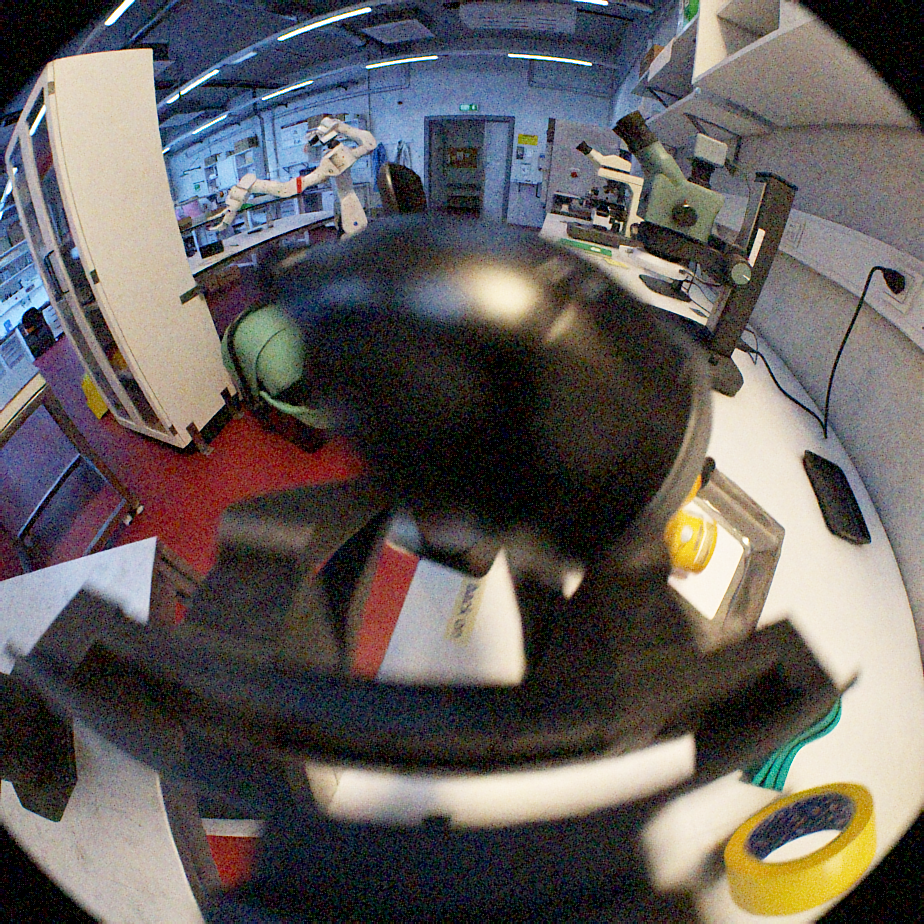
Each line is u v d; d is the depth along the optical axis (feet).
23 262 6.431
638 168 6.181
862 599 0.612
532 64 8.591
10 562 2.339
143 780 0.387
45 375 7.335
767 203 0.809
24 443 4.418
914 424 0.634
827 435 1.249
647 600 0.167
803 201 1.235
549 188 8.599
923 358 0.518
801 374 1.699
